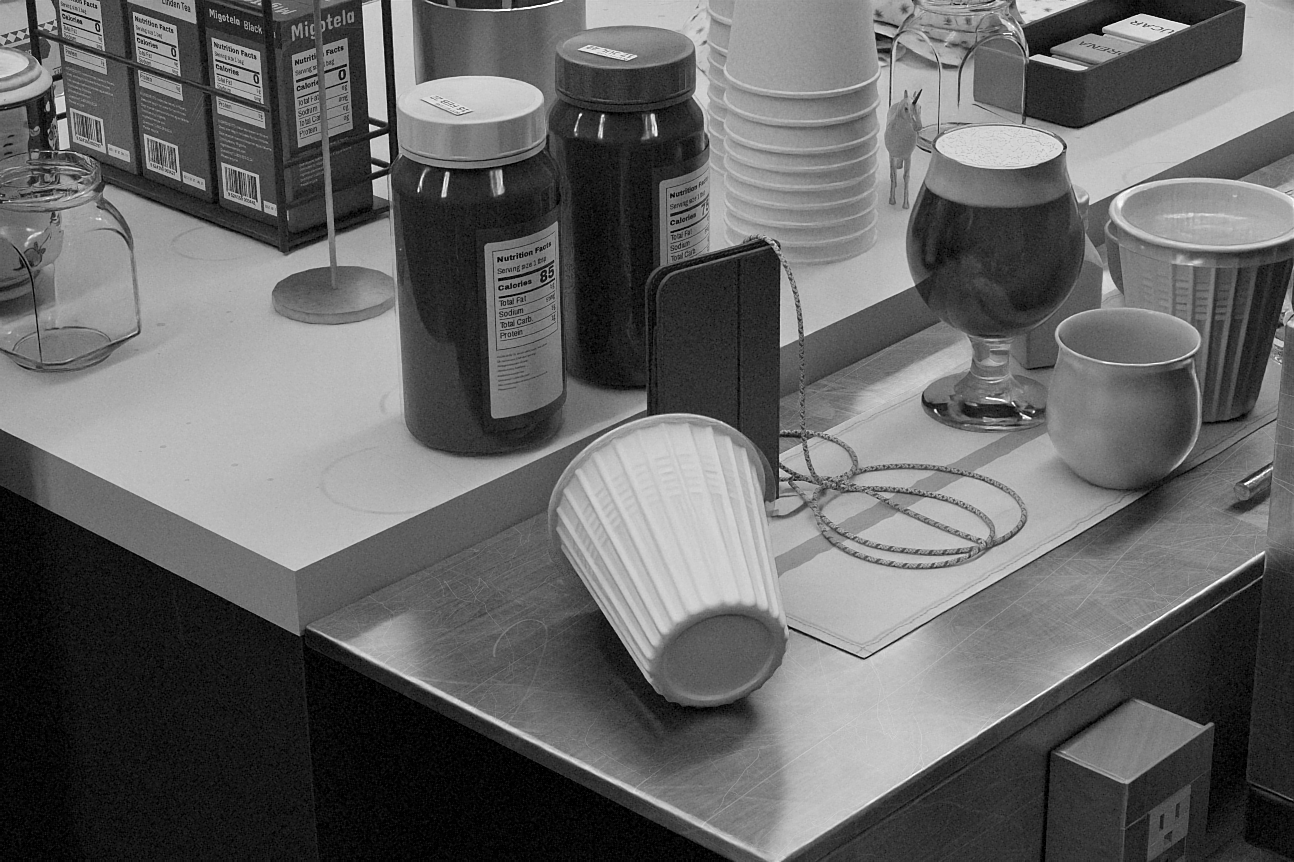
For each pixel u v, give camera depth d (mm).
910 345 1661
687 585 1269
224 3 1709
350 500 1431
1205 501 1478
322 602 1385
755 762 1260
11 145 1597
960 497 1484
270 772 1440
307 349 1599
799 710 1299
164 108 1783
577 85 1482
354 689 1419
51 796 1606
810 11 1640
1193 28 1968
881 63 2024
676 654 1274
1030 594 1392
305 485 1447
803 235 1693
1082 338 1505
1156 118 1920
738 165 1698
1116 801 1305
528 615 1381
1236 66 2015
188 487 1447
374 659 1346
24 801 1629
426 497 1433
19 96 1593
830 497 1487
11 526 1539
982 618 1372
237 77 1721
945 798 1271
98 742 1550
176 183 1800
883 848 1245
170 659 1471
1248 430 1551
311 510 1422
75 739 1566
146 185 1812
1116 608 1379
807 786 1242
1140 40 2011
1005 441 1543
